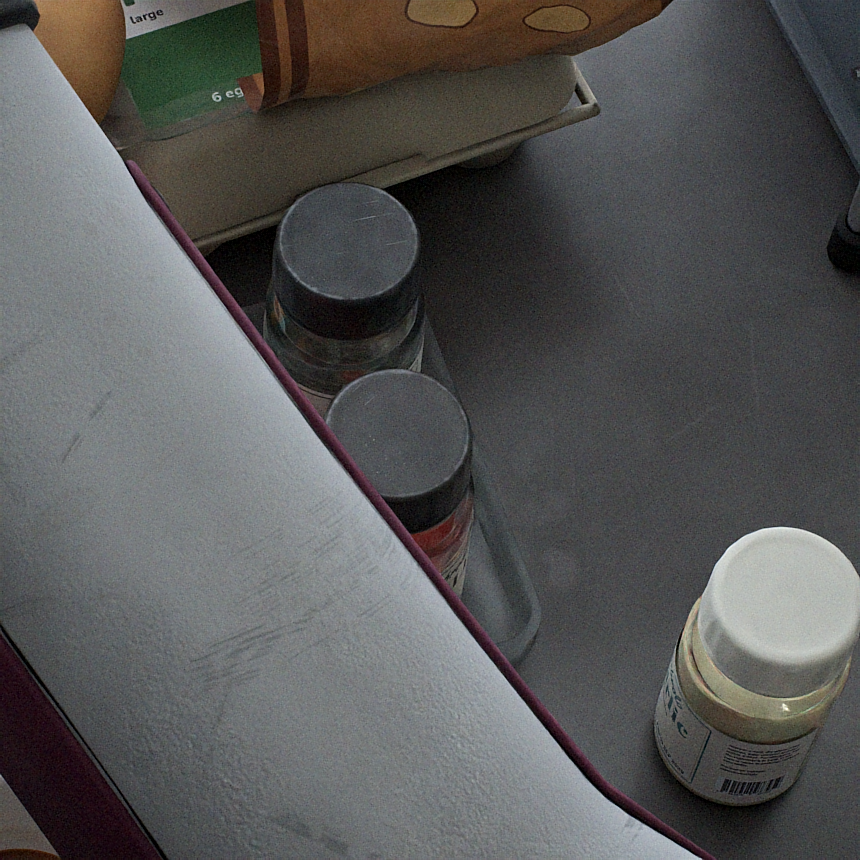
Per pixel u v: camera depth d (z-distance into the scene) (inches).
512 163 31.28
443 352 29.95
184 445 10.97
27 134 11.01
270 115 28.14
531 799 11.27
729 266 30.74
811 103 31.96
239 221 28.96
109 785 11.02
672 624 28.43
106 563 10.81
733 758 26.09
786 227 31.05
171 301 11.16
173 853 11.00
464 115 29.27
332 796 10.92
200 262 11.52
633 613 28.47
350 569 11.19
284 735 10.90
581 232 30.86
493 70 28.94
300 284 25.86
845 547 29.01
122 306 11.00
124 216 11.20
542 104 29.70
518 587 28.55
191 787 10.88
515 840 11.14
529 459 29.33
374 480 24.84
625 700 27.96
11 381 10.77
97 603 10.81
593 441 29.49
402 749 11.05
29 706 11.02
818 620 24.54
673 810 27.38
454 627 11.50
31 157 10.98
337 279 25.91
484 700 11.37
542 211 30.97
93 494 10.81
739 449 29.54
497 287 30.42
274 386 11.45
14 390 10.77
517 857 11.12
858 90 31.90
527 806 11.24
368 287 25.88
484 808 11.12
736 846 27.23
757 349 30.20
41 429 10.79
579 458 29.37
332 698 10.99
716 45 32.32
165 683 10.84
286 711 10.92
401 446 25.03
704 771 26.64
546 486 29.17
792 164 31.50
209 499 10.97
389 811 10.98
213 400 11.10
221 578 10.93
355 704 11.02
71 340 10.88
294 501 11.15
